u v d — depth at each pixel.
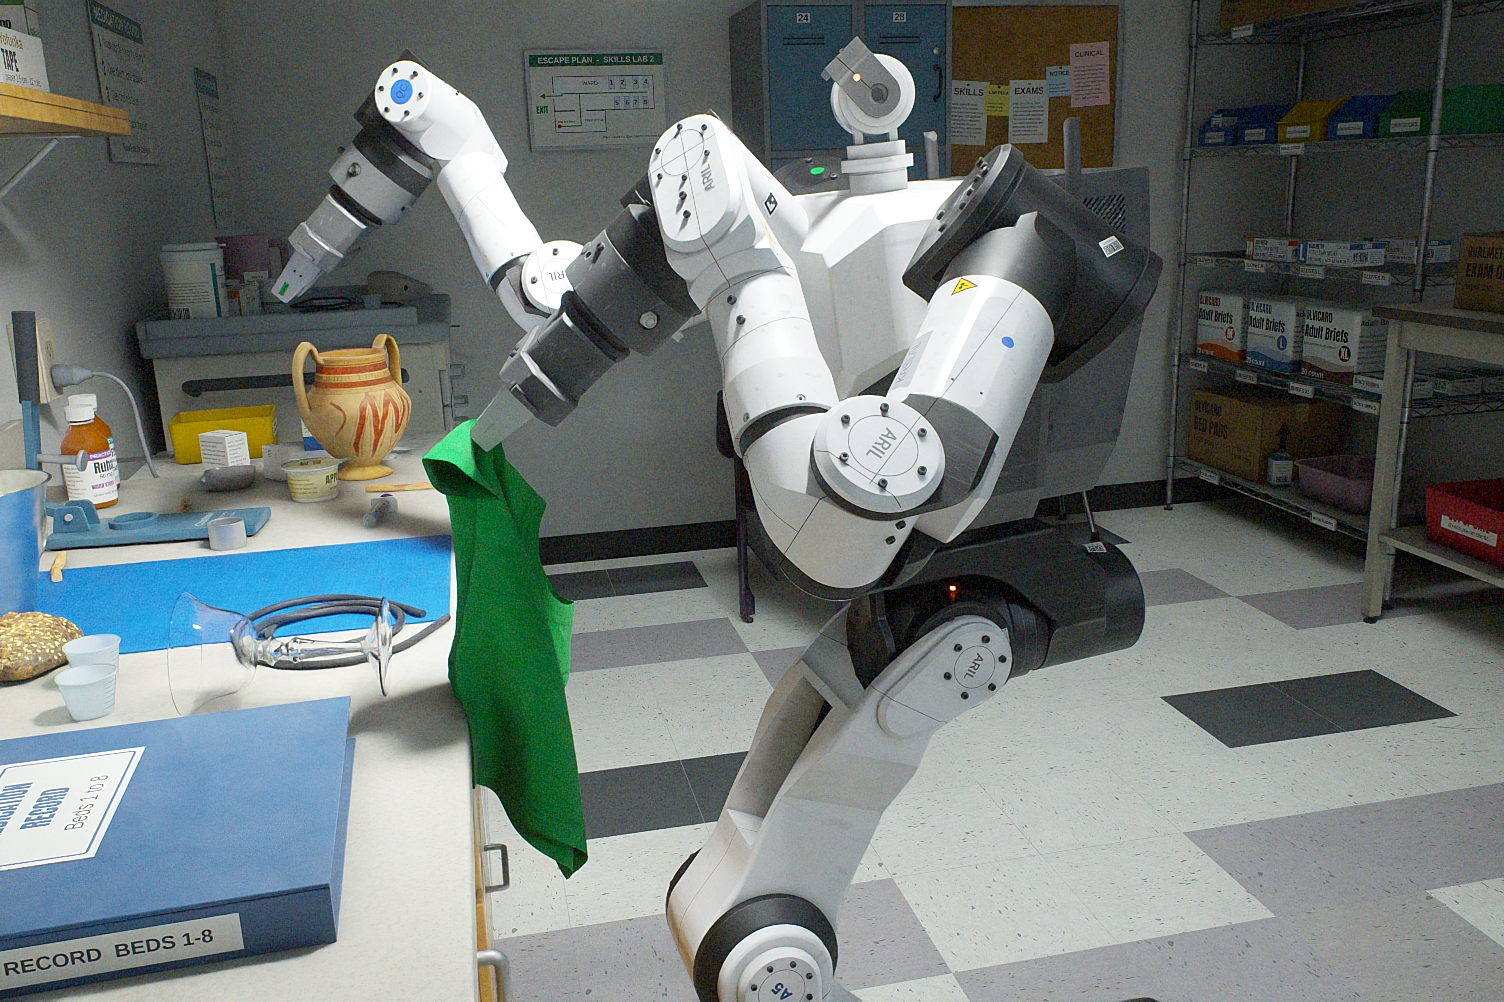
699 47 4.101
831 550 0.759
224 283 2.471
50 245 2.038
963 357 0.797
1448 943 2.124
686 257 0.821
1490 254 3.146
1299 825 2.515
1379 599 3.561
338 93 3.899
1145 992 2.026
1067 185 1.017
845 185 1.255
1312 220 4.552
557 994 2.074
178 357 2.429
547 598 1.005
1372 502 3.513
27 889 0.683
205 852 0.715
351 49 3.876
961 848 2.475
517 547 0.957
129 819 0.756
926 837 2.520
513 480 0.960
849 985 2.070
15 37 1.437
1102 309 0.891
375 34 3.881
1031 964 2.108
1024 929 2.205
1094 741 2.912
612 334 0.891
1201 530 4.538
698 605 3.934
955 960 2.126
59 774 0.818
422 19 3.899
